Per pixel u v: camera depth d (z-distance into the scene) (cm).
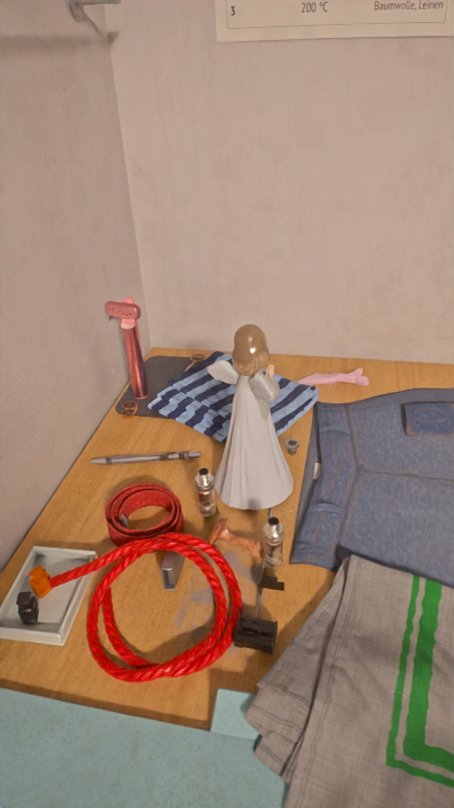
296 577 54.9
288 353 94.8
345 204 79.5
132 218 87.0
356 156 75.7
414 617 49.0
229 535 57.6
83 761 40.6
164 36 72.3
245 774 39.4
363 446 70.2
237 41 71.0
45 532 61.7
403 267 82.7
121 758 40.7
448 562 54.5
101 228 76.7
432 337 87.8
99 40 71.3
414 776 37.8
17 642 50.3
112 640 49.0
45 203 62.3
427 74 68.6
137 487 63.4
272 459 61.6
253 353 55.9
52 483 68.7
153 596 53.9
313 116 74.1
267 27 69.3
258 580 54.8
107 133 76.1
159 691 45.9
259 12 68.5
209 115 76.7
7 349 57.5
